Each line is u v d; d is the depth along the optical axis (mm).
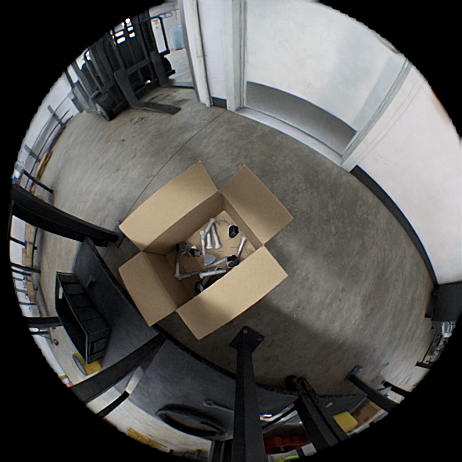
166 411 231
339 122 643
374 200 778
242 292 445
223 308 431
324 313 614
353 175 818
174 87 1137
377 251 689
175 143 868
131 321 413
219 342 583
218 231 712
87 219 734
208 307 433
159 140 885
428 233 482
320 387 463
